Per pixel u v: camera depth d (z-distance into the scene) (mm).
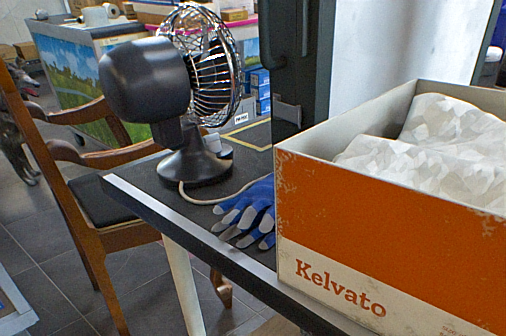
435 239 283
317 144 387
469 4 720
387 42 632
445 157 327
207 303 1569
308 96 599
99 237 1134
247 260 480
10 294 1221
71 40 2065
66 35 2071
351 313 392
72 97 2472
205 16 518
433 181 329
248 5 2121
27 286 1689
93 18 1990
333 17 535
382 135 484
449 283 295
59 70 2403
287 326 1213
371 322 379
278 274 442
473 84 873
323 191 330
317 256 380
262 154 721
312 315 413
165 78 510
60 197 1003
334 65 585
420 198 274
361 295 368
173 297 1603
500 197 306
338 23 550
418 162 333
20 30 4512
